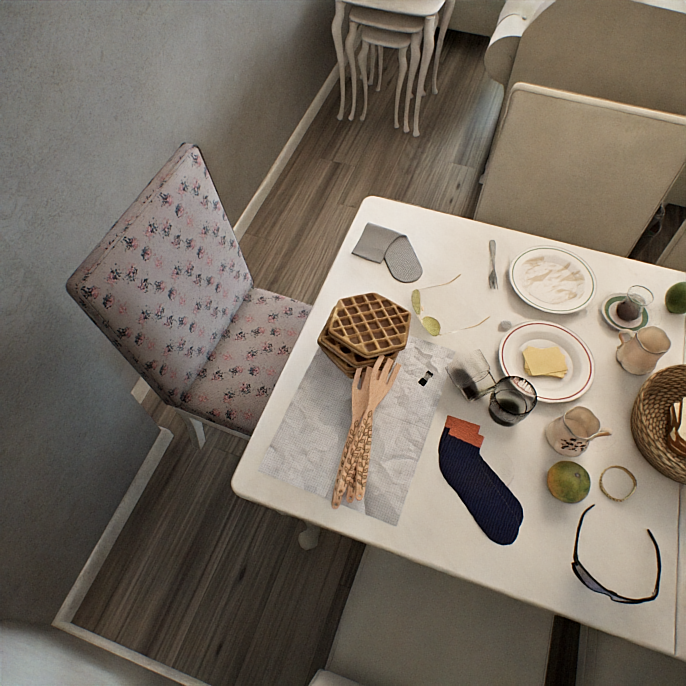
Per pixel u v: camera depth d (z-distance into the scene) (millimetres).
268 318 1605
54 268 1385
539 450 1079
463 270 1321
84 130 1346
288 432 1101
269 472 1058
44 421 1253
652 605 931
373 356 1087
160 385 1368
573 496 981
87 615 1608
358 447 1041
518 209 1614
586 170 1449
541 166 1486
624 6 1716
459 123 2801
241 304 1638
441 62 3088
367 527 1003
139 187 1622
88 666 1179
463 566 966
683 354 1195
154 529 1737
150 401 1976
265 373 1505
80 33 1248
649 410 1114
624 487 1039
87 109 1336
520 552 978
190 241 1318
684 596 938
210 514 1761
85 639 1510
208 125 1891
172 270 1281
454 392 1148
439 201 2505
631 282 1299
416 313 1252
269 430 1105
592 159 1421
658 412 1112
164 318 1298
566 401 1110
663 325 1234
